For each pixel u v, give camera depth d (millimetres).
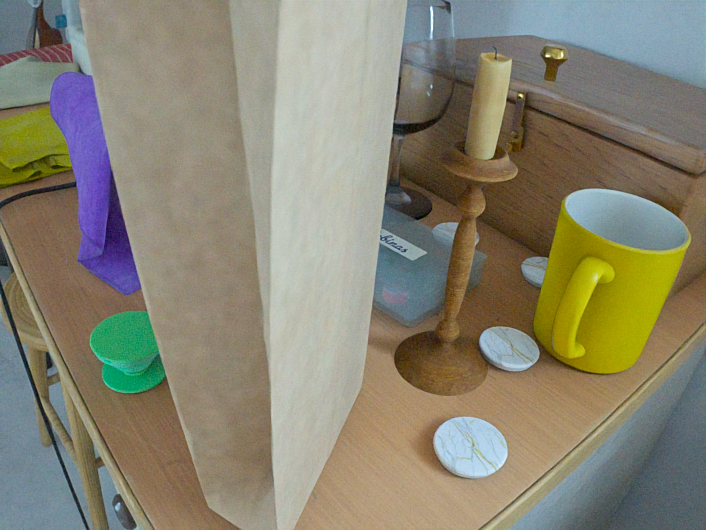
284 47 122
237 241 193
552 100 424
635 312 326
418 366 348
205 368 220
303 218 163
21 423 1202
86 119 398
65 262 434
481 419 323
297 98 134
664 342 388
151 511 260
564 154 430
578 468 421
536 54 539
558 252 346
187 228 188
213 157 176
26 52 1032
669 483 692
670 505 699
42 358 1022
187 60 160
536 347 368
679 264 319
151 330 330
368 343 375
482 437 303
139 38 155
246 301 207
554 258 353
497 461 289
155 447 293
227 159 177
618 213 374
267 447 255
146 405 318
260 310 210
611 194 369
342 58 153
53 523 1003
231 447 247
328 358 231
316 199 169
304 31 125
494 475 290
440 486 283
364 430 313
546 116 434
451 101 511
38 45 2012
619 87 457
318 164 161
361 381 332
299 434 220
